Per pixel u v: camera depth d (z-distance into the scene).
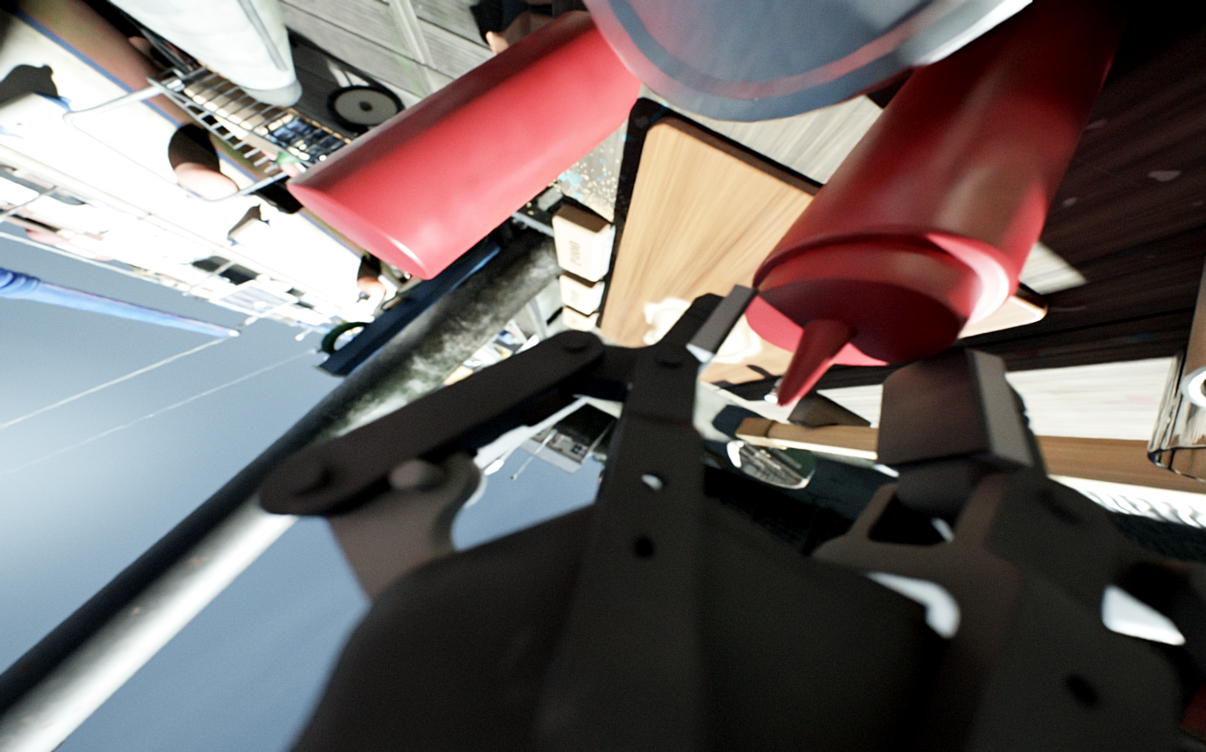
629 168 0.240
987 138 0.068
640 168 0.222
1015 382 0.259
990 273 0.061
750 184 0.194
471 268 2.118
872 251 0.065
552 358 0.057
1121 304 0.171
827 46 0.066
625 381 0.060
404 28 0.952
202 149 2.505
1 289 2.757
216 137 2.613
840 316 0.074
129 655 1.270
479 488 0.053
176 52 1.744
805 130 0.164
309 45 1.215
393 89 1.224
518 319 4.283
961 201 0.061
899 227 0.062
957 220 0.059
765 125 0.171
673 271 0.321
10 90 1.740
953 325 0.062
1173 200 0.128
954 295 0.059
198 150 2.480
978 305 0.068
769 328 0.093
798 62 0.071
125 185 2.210
